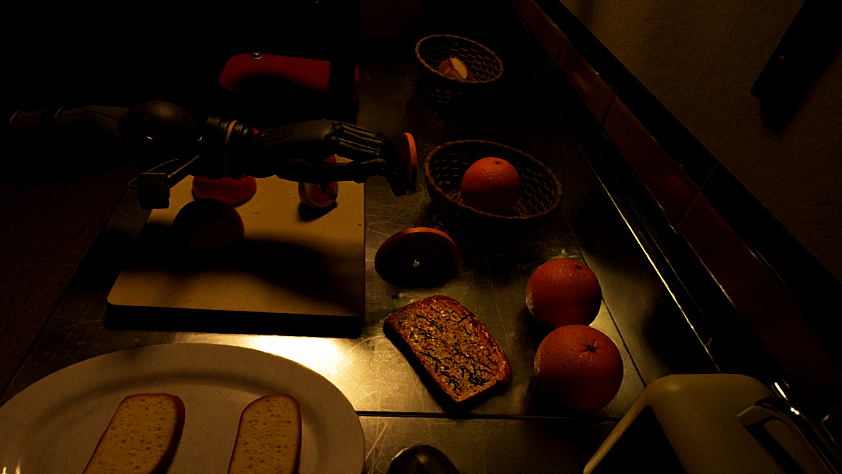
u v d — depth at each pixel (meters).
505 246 0.633
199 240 0.514
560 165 0.720
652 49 0.550
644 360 0.501
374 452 0.408
